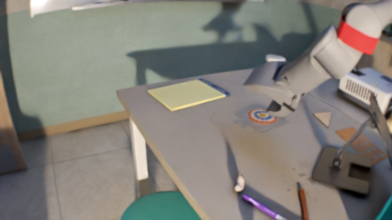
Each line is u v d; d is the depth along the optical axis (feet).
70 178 4.845
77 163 5.295
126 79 6.659
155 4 6.158
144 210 2.534
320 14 9.197
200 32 7.108
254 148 1.948
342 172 1.621
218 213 1.380
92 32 5.703
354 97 2.668
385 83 2.595
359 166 1.716
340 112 2.539
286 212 1.372
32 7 4.627
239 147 1.956
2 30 4.473
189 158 1.820
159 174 5.220
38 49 5.174
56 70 5.622
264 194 1.514
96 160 5.457
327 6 9.232
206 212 1.385
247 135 2.106
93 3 5.274
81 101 6.278
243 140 2.040
